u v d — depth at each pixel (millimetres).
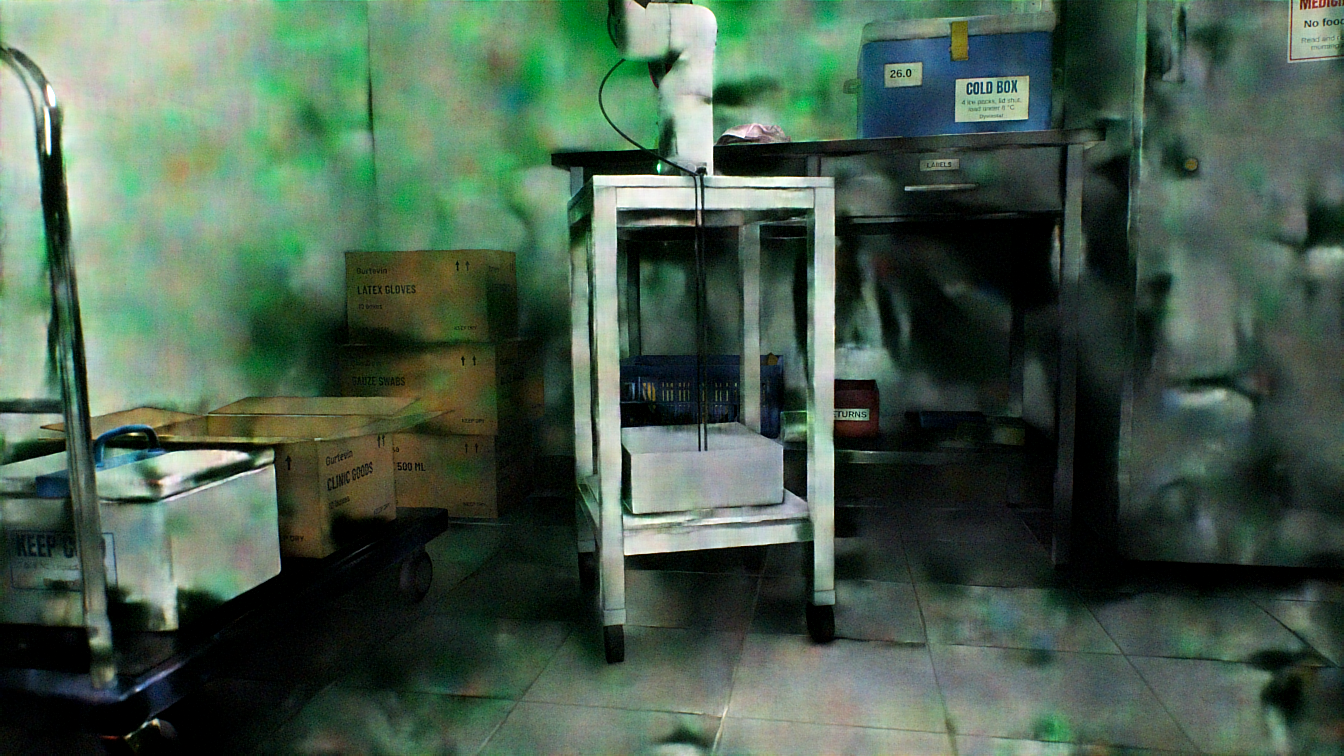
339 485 1461
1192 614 1563
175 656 1050
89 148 1624
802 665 1381
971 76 1896
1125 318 1734
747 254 1767
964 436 1963
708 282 2470
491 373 2209
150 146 1768
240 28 2033
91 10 1627
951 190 1771
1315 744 1124
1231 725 1174
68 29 1579
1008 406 2303
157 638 1098
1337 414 1625
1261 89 1595
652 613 1610
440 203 2597
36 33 1516
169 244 1819
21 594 1139
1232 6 1590
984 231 2206
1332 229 1596
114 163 1680
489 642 1491
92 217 1631
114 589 1116
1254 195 1615
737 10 2379
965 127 1908
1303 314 1619
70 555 1121
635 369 2053
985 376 2353
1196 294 1650
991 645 1444
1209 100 1613
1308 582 1714
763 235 2218
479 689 1317
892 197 1794
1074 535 2053
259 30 2099
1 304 1454
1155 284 1662
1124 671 1341
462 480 2297
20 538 1130
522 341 2371
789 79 2371
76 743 1179
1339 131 1578
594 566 1885
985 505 2339
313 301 2319
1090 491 1963
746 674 1353
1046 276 2299
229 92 1997
